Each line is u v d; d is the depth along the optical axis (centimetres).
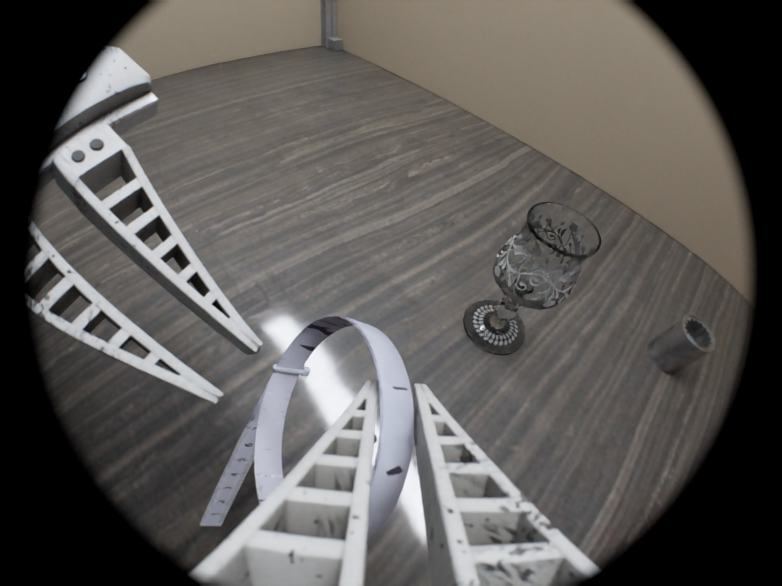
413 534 18.7
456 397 24.8
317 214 36.4
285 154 43.5
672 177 38.1
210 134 45.4
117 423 20.4
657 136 37.3
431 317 29.2
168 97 52.9
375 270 32.1
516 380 26.1
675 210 39.6
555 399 25.3
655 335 30.4
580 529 19.2
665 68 32.4
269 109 51.8
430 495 6.1
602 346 29.0
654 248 39.4
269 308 28.1
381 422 8.5
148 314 26.3
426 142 49.4
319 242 33.7
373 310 29.0
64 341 23.4
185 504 18.1
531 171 47.5
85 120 8.8
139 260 9.7
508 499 5.3
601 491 20.9
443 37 54.4
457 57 54.5
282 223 34.9
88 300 8.3
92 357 23.1
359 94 58.8
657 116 36.2
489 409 24.4
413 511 19.6
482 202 41.1
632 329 30.6
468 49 52.1
